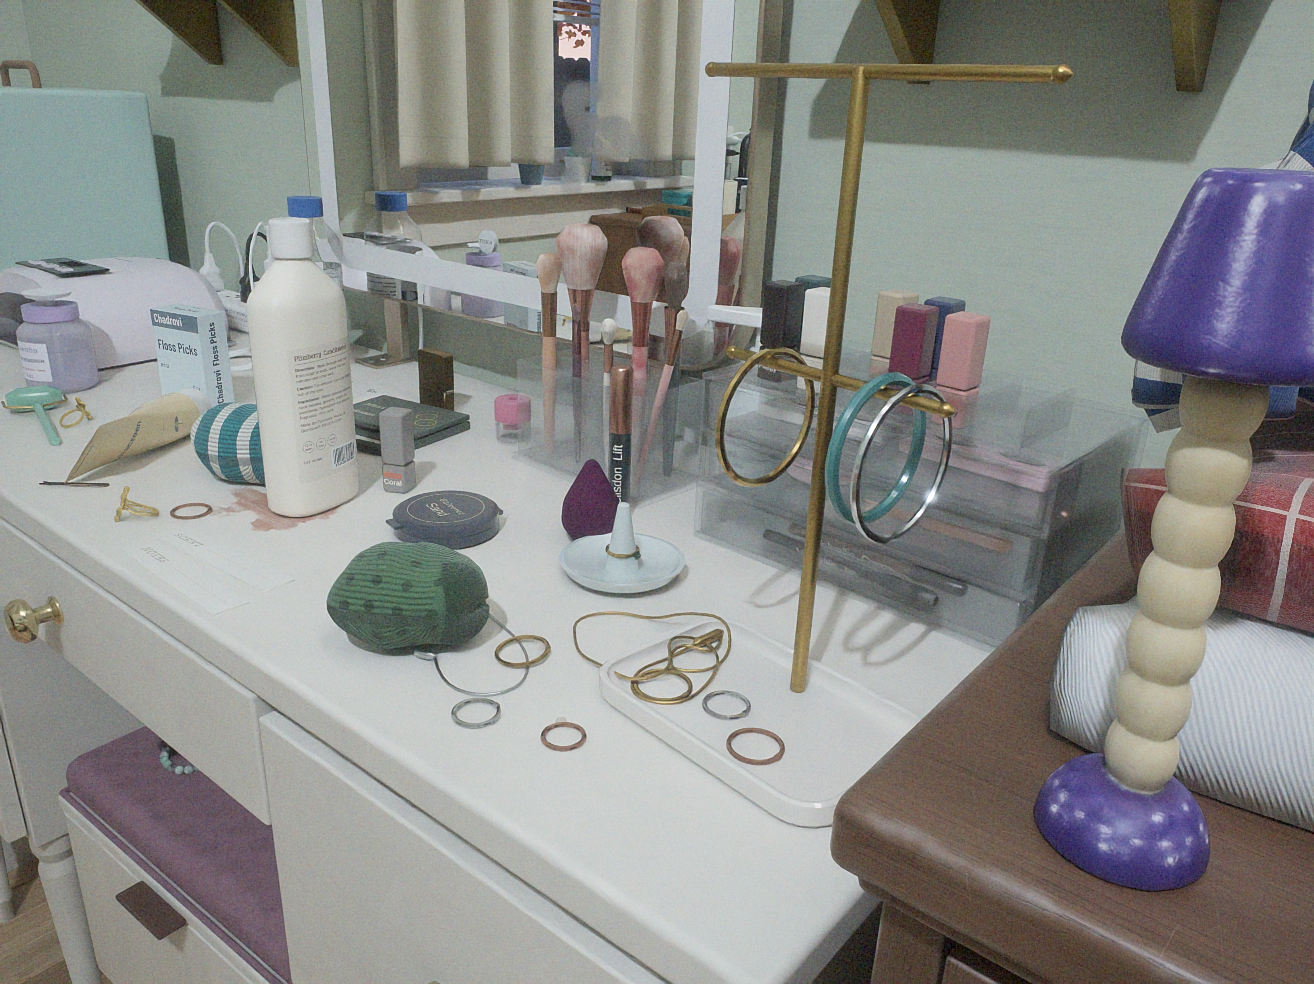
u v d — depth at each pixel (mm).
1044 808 264
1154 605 237
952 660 561
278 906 768
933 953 289
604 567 641
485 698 504
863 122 413
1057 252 682
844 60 742
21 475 764
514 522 717
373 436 870
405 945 510
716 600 617
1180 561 231
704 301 799
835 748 471
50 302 949
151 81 1377
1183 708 243
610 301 862
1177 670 238
